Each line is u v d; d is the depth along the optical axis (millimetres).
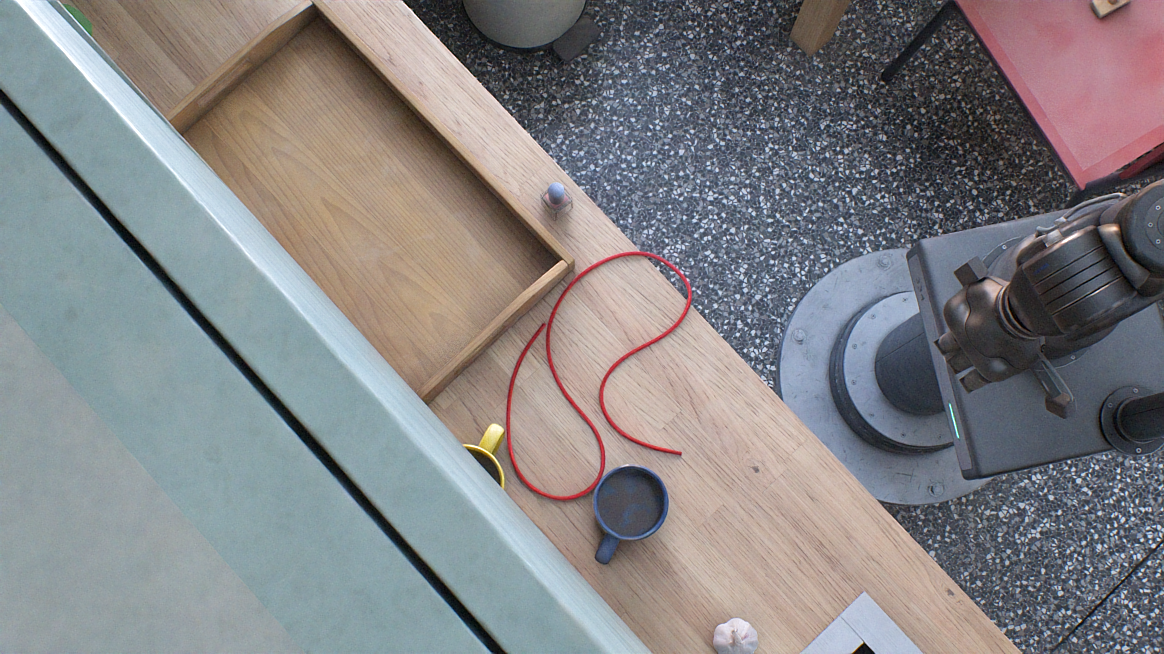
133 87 1059
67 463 314
